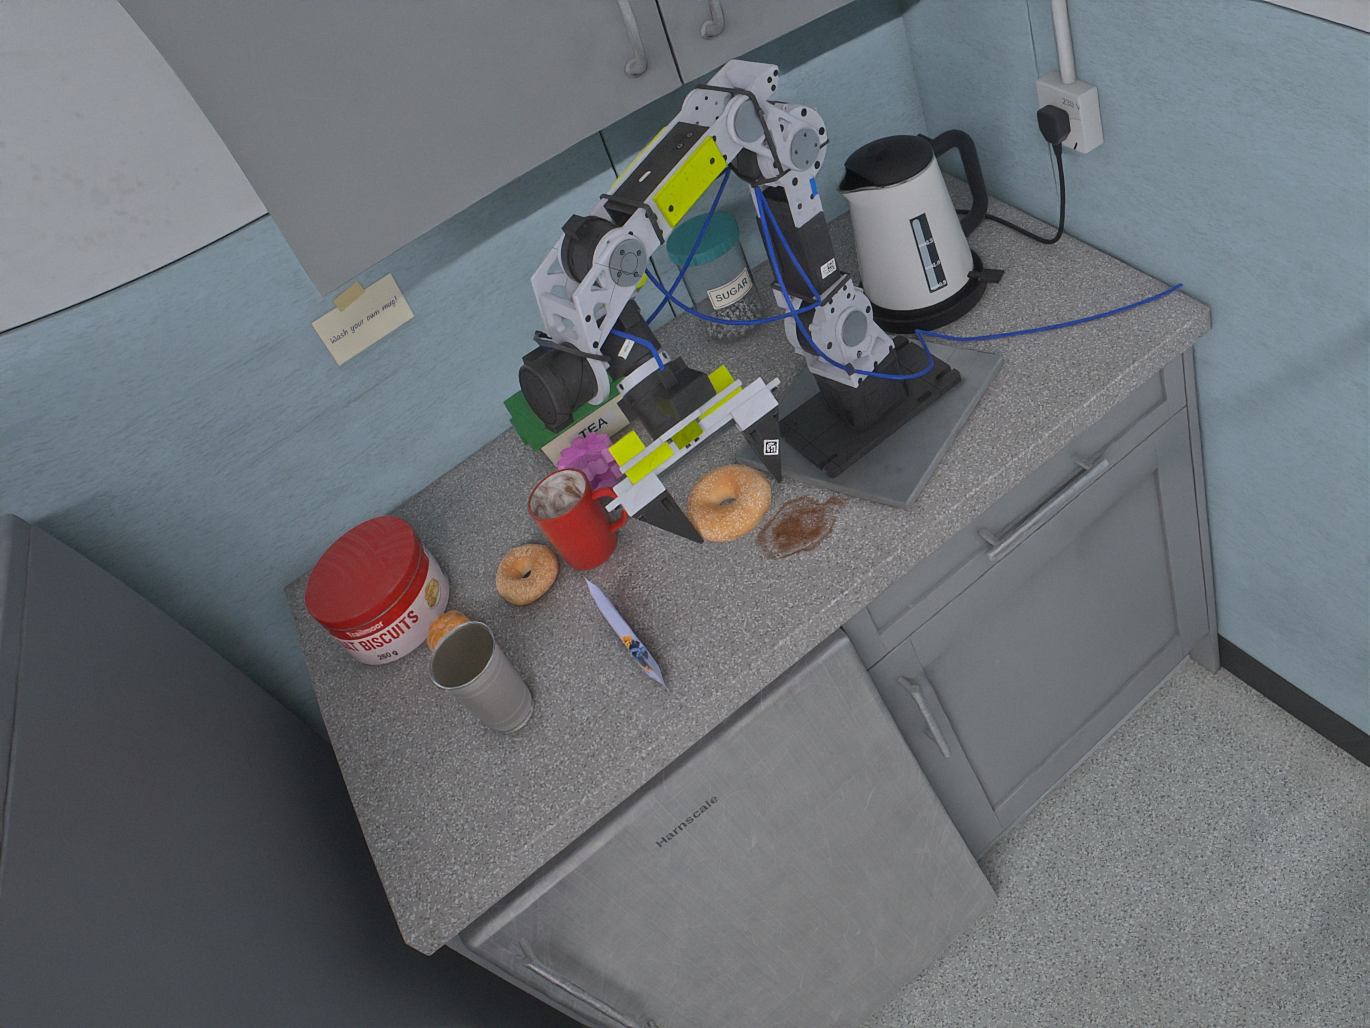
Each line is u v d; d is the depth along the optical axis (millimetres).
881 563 1125
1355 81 1063
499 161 918
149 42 818
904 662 1282
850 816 1250
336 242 808
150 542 964
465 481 1239
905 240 1342
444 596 1077
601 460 1198
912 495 1181
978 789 1535
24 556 751
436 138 855
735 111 934
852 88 1570
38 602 728
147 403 920
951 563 1293
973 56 1506
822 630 1089
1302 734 1916
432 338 1181
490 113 891
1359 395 1327
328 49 742
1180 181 1341
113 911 591
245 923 693
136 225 861
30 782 604
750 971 1205
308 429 1075
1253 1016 1522
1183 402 1540
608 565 1130
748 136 954
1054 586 1489
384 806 880
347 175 796
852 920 1342
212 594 1033
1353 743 1841
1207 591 1849
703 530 934
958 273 1415
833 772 1192
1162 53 1235
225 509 1018
